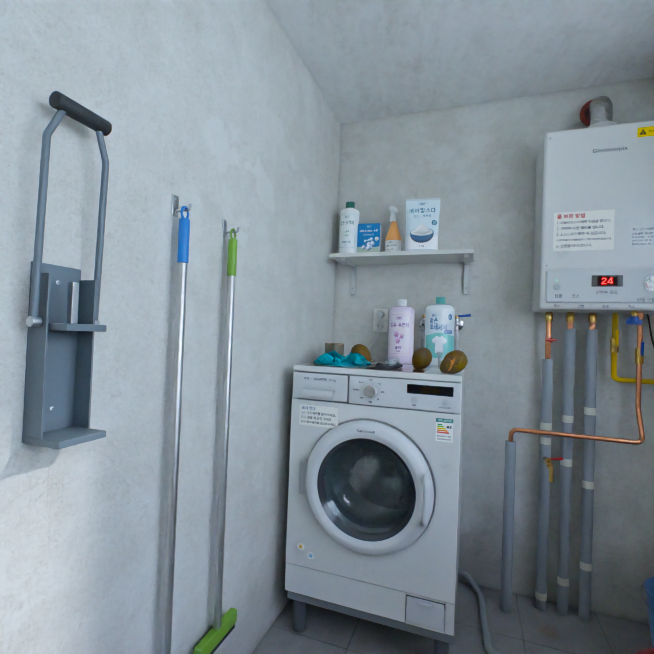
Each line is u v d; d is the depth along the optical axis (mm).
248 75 1292
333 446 1425
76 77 745
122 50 838
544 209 1612
